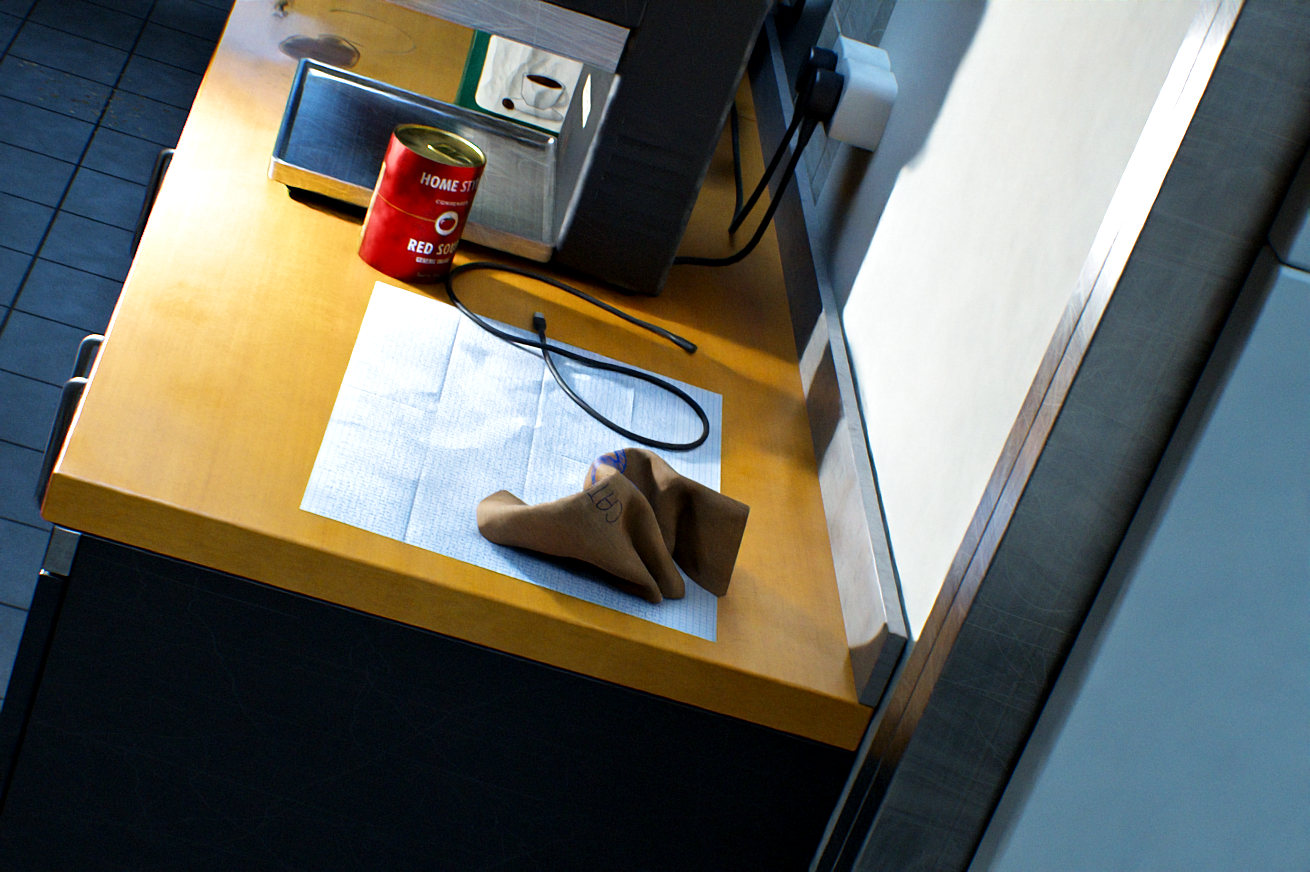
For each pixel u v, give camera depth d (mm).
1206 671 1720
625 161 2372
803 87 2528
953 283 2072
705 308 2480
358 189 2381
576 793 1948
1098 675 1720
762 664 1923
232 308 2148
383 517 1928
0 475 3589
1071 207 1834
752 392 2345
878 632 1921
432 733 1925
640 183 2382
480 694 1912
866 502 2073
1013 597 1748
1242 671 1721
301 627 1887
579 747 1932
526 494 2033
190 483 1879
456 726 1923
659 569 1946
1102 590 1729
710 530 1952
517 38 2331
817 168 2707
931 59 2362
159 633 1887
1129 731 1739
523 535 1926
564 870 1976
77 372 2325
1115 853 1778
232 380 2038
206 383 2019
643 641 1898
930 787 1809
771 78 3002
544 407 2178
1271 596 1698
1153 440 1702
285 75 2650
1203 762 1749
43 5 5170
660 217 2393
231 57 2644
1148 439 1701
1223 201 1634
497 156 2585
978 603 1750
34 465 3641
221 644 1891
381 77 2737
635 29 2325
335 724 1921
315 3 2871
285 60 2687
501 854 1970
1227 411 1643
